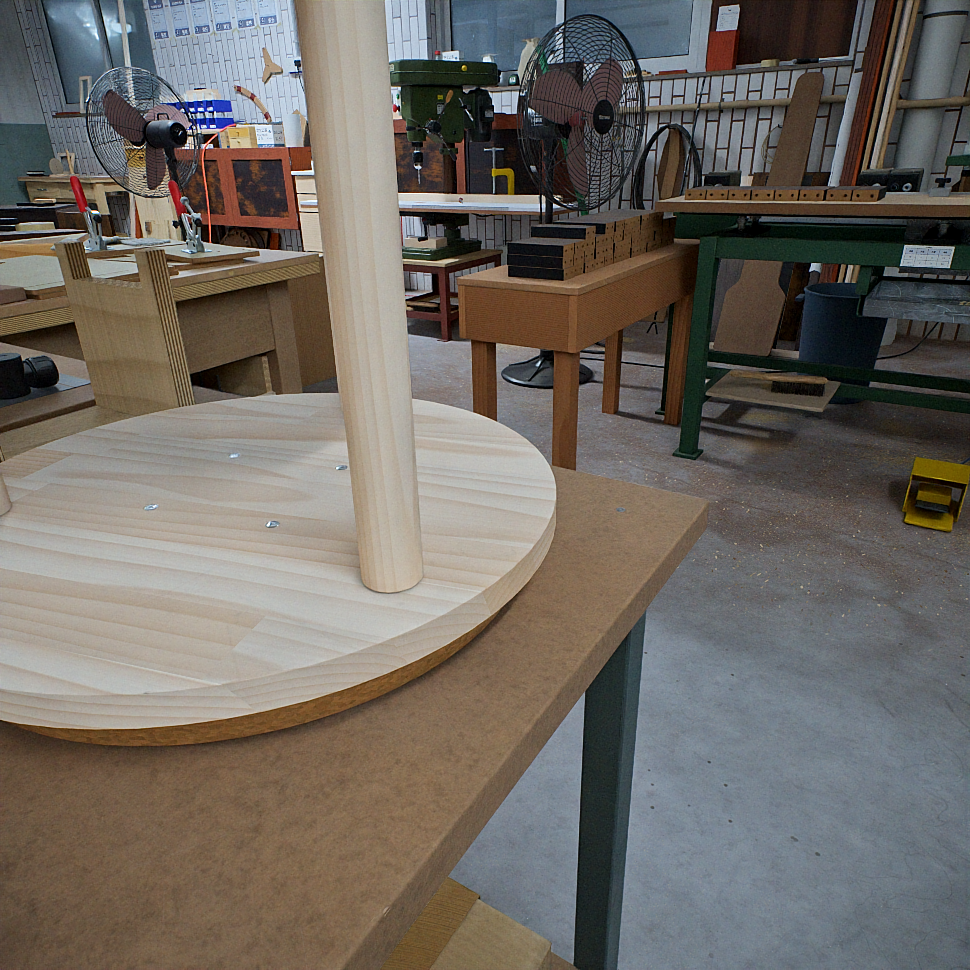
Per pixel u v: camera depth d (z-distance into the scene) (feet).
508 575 1.177
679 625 5.220
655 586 1.505
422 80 12.109
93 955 0.796
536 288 5.830
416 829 0.928
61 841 0.927
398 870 0.876
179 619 1.075
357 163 0.863
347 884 0.862
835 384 7.950
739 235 6.895
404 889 0.860
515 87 14.404
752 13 12.203
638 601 1.424
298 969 0.776
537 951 2.068
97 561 1.233
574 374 6.095
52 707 0.945
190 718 0.956
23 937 0.817
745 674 4.730
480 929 2.130
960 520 6.550
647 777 3.984
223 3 17.540
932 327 12.134
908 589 5.578
